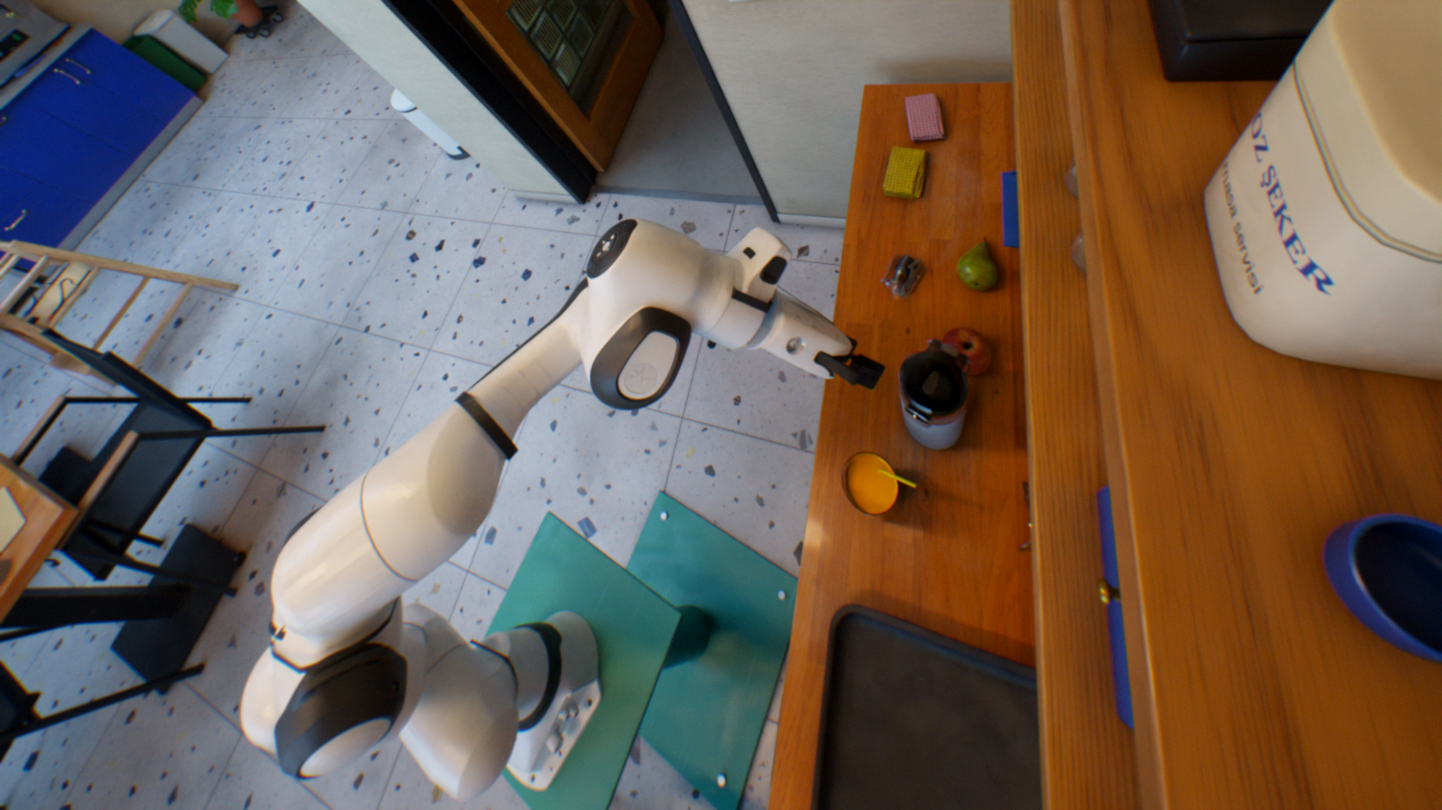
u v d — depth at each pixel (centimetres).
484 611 174.0
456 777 66.4
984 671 68.1
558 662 91.1
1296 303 22.7
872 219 108.2
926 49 124.6
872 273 102.3
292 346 267.9
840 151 166.4
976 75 127.0
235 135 410.9
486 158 244.1
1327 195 20.1
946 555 76.7
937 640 70.0
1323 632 20.7
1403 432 22.9
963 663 69.1
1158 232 30.0
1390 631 19.0
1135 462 25.1
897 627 72.0
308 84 417.3
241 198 358.9
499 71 205.3
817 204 197.2
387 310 260.1
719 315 56.0
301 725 47.0
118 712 195.4
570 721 94.7
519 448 200.2
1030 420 52.4
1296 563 21.9
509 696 74.0
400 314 255.9
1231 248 26.7
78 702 202.6
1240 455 24.1
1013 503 77.4
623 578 104.9
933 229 103.0
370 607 48.8
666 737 142.0
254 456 238.4
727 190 233.0
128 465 201.9
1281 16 30.2
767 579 153.3
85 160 396.1
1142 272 29.2
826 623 77.0
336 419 234.8
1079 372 53.1
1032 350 55.4
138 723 190.9
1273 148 23.5
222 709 184.1
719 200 231.2
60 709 203.4
